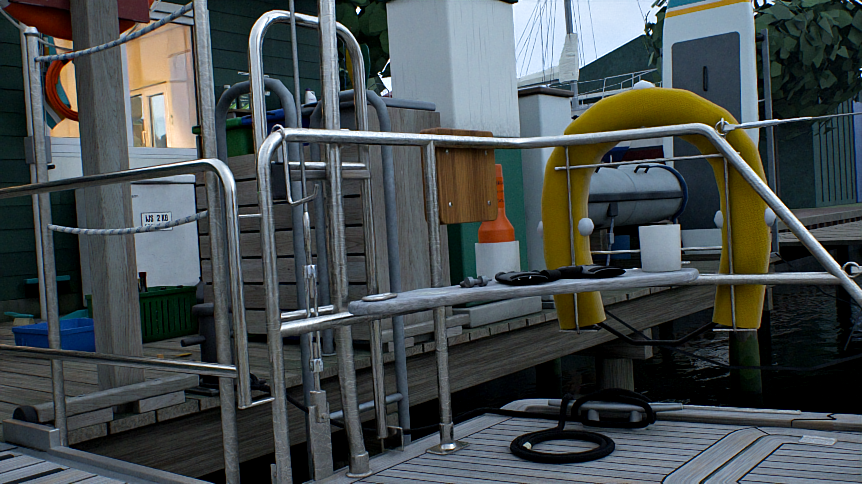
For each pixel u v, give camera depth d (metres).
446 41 3.476
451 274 3.535
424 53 3.553
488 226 1.925
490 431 1.807
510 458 1.599
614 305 4.441
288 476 1.380
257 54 1.458
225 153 2.669
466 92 3.544
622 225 5.229
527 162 4.026
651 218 5.407
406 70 3.620
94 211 2.232
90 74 2.202
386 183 2.767
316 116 2.960
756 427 1.706
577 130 1.921
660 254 1.668
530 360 3.790
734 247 1.799
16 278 5.130
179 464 2.363
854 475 1.381
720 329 1.818
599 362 4.819
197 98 6.246
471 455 1.636
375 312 1.405
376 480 1.516
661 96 1.847
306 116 3.239
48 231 1.867
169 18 1.530
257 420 2.581
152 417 2.237
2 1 2.168
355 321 1.503
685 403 6.326
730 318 1.806
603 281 1.576
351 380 1.531
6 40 5.125
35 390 2.681
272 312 1.368
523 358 3.746
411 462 1.614
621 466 1.507
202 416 2.427
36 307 5.218
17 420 1.988
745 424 1.726
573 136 1.882
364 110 1.662
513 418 1.908
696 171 6.621
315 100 6.941
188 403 2.328
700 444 1.612
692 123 1.788
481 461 1.592
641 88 1.872
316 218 2.986
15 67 5.166
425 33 3.543
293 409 2.695
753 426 1.715
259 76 1.459
